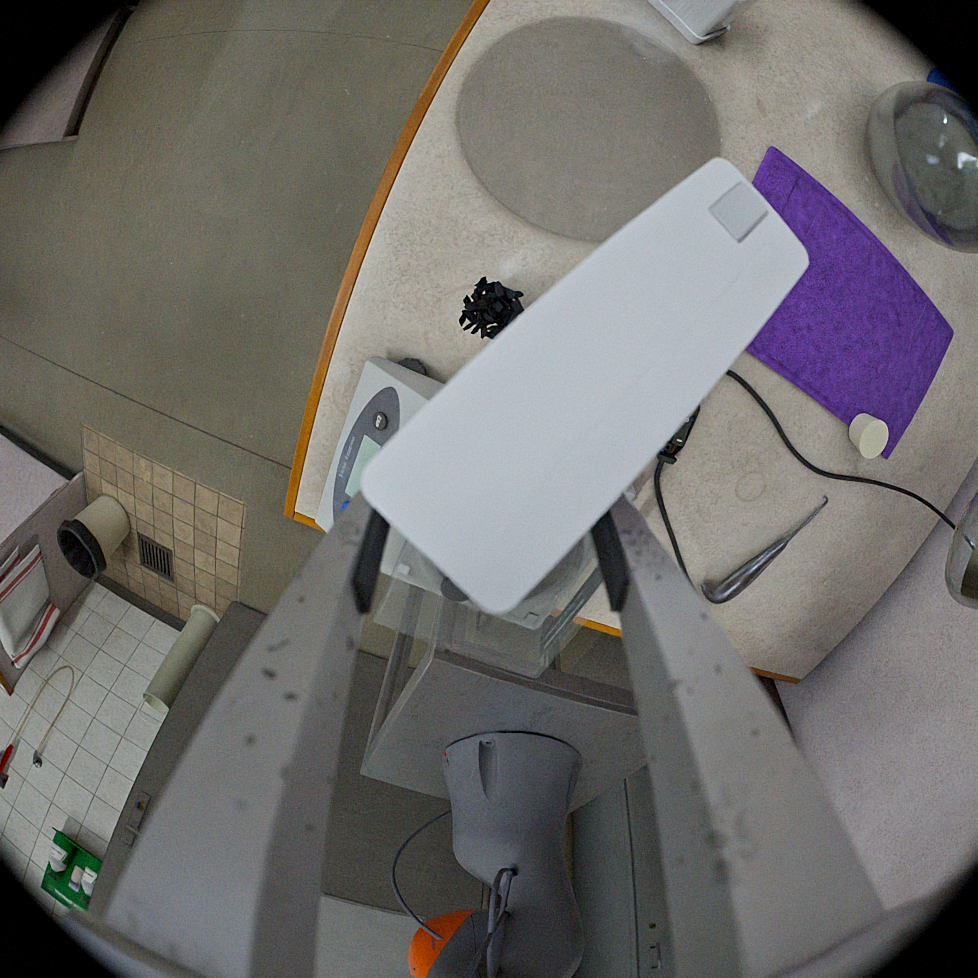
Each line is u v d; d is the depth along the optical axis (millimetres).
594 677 1780
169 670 1432
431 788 815
